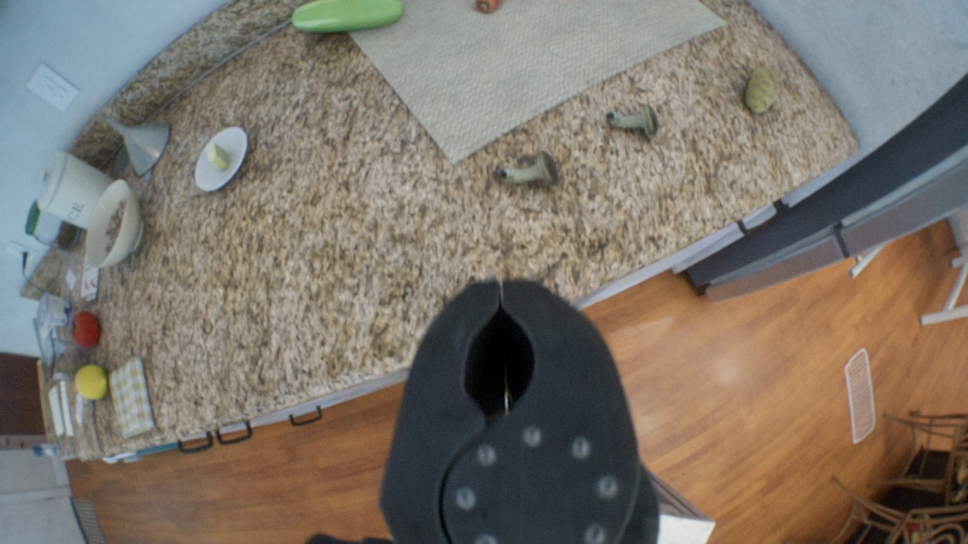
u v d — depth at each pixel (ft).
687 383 3.626
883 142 0.921
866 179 1.193
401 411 0.299
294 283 1.210
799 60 1.225
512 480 0.236
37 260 1.838
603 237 1.125
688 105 1.211
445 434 0.276
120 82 1.321
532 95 1.272
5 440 1.932
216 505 3.803
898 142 0.872
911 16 0.412
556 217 1.159
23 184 1.216
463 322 0.404
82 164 1.247
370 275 1.183
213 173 1.371
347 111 1.370
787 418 3.277
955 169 0.533
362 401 4.010
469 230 1.181
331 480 3.799
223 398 1.136
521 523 0.206
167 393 1.168
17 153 1.012
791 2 1.071
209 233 1.320
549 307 0.418
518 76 1.303
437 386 0.320
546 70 1.298
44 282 2.045
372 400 4.002
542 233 1.151
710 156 1.150
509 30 1.377
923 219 0.831
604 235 1.126
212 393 1.145
